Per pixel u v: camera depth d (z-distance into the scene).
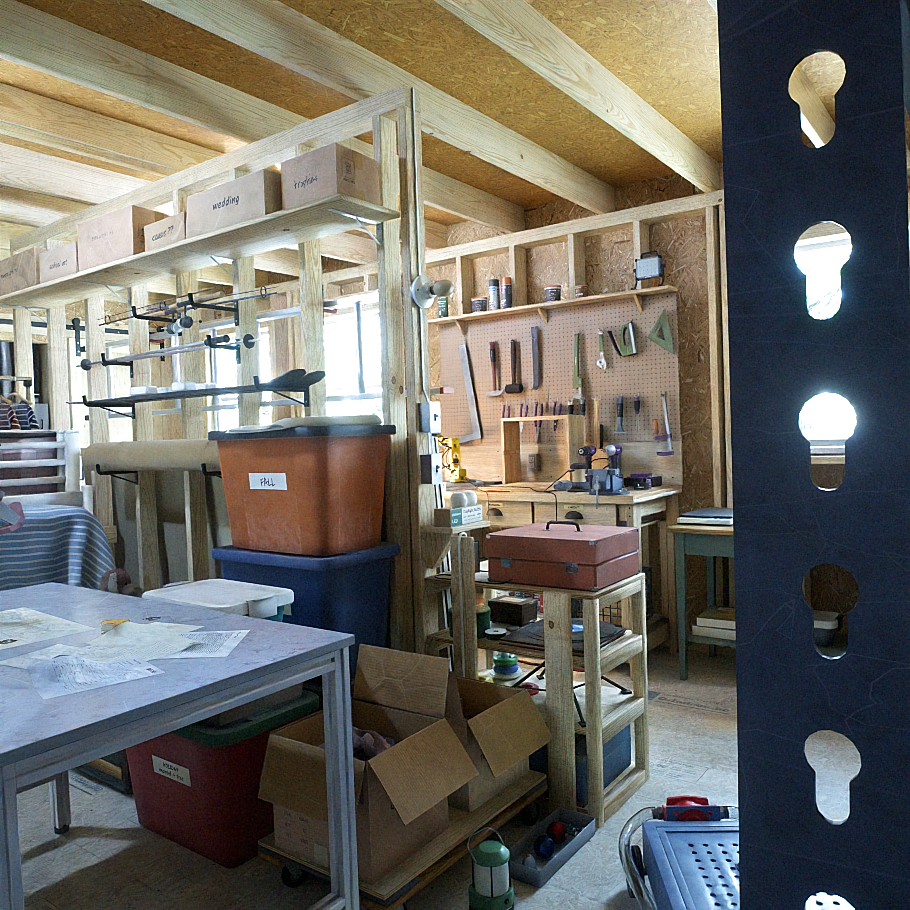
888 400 0.163
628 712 2.508
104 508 3.994
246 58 2.796
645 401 4.233
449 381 5.021
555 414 4.568
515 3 2.427
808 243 3.823
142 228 3.214
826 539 0.171
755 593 0.181
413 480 2.694
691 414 4.251
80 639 1.702
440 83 3.060
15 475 3.783
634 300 4.247
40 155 3.605
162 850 2.281
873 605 0.166
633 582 2.551
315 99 3.165
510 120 3.453
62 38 2.474
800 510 0.174
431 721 2.079
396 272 2.784
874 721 0.166
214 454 3.092
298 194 2.656
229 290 6.573
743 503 0.182
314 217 2.640
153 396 3.251
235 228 2.748
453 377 5.001
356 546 2.596
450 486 4.325
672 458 4.161
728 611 3.798
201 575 3.522
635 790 2.548
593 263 4.563
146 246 3.177
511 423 4.520
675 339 4.119
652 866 1.864
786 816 0.178
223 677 1.398
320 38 2.575
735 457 0.182
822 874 0.174
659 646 4.251
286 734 2.036
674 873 1.763
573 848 2.182
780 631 0.178
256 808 2.225
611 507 3.704
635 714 2.553
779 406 0.176
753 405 0.179
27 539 3.167
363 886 1.808
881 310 0.163
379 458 2.646
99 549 3.406
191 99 2.871
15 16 2.353
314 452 2.438
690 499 4.273
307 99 3.162
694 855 1.842
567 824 2.353
